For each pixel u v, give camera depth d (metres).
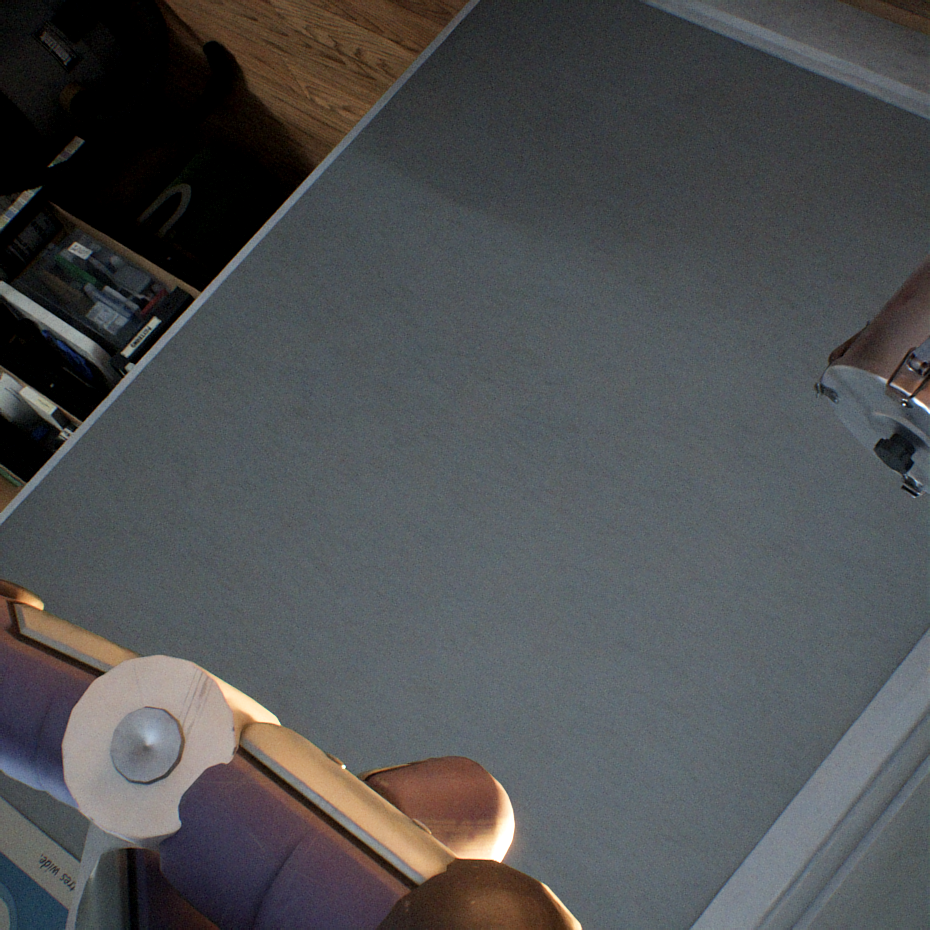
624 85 3.066
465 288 2.979
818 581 2.564
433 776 0.267
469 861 0.215
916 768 2.452
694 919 2.405
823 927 2.456
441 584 2.746
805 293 2.779
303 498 2.892
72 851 2.735
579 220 2.970
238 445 2.977
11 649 0.227
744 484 2.667
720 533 2.643
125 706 0.222
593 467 2.756
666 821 2.476
